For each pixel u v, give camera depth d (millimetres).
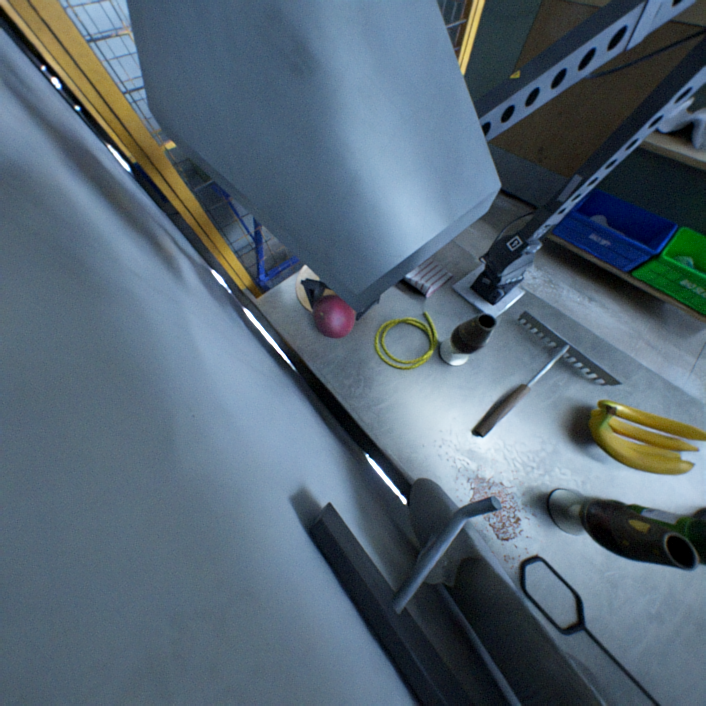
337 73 100
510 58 1637
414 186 128
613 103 1439
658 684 363
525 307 670
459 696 86
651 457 444
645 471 444
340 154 106
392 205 123
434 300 684
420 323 633
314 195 106
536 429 527
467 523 254
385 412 547
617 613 398
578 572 421
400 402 557
